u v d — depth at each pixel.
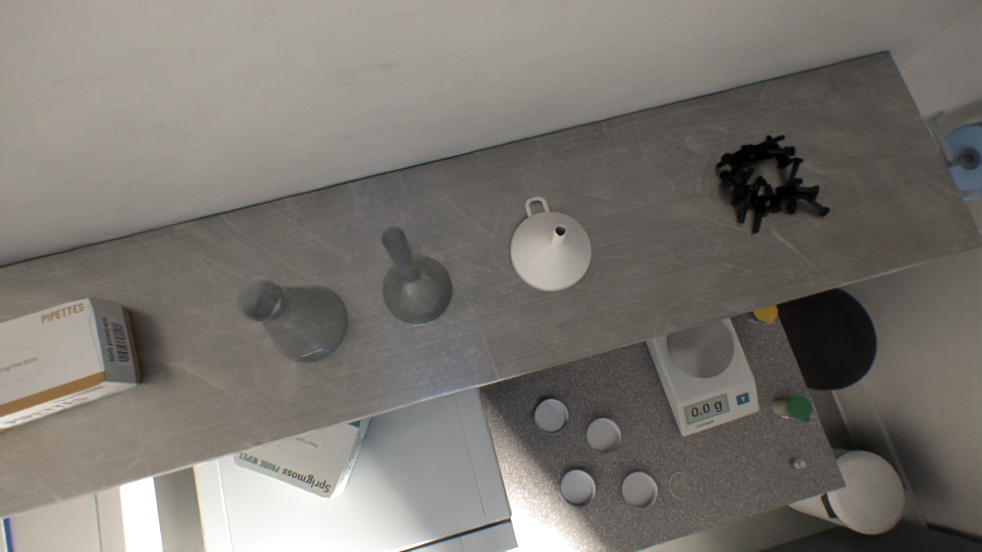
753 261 0.610
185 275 0.596
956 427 1.685
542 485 1.220
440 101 0.518
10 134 0.404
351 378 0.573
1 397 0.506
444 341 0.584
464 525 0.764
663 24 0.494
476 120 0.571
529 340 0.585
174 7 0.336
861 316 1.678
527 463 1.231
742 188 0.605
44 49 0.340
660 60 0.554
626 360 1.288
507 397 1.264
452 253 0.607
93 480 0.546
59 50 0.344
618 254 0.609
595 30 0.476
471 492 0.774
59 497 0.542
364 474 0.777
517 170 0.631
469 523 0.764
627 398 1.267
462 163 0.632
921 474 1.870
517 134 0.628
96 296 0.589
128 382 0.544
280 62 0.408
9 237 0.545
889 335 1.852
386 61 0.440
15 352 0.516
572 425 1.251
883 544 1.807
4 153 0.423
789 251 0.613
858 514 1.713
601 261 0.607
